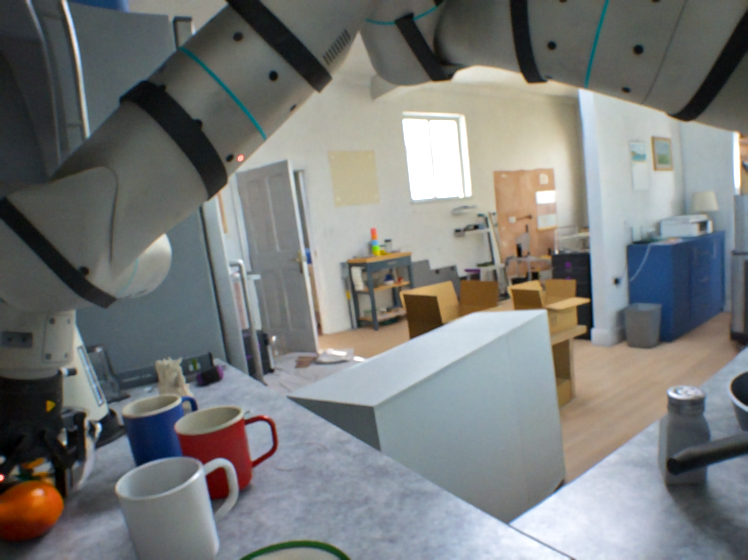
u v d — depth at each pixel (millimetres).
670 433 458
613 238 3882
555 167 8124
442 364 1418
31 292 335
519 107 7511
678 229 4099
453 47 437
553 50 386
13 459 466
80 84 677
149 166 353
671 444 459
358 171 5925
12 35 224
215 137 368
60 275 332
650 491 462
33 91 285
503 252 7534
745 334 3256
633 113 3979
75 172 346
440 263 6803
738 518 396
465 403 1474
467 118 6896
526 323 1841
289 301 5012
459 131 6992
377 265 5616
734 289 3281
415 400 1280
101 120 1119
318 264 5695
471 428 1494
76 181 337
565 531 426
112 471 661
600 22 356
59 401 499
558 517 449
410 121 6524
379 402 1168
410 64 462
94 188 340
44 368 464
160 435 630
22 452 475
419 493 524
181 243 1255
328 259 5773
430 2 401
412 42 431
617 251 3931
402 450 1228
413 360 1526
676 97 364
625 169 3932
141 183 355
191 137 355
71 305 350
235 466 561
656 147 4216
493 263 7265
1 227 327
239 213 5112
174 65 354
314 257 5709
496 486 1602
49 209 332
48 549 477
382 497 525
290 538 471
